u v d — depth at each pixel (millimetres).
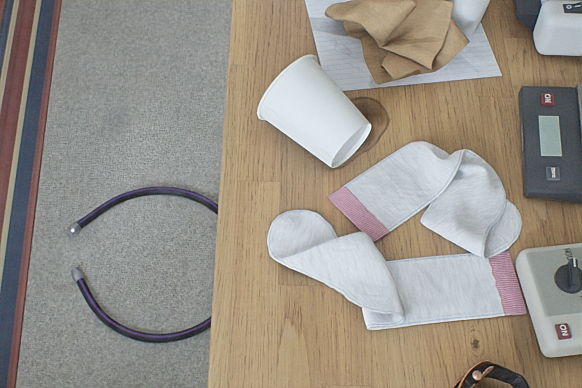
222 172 941
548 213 924
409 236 902
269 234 896
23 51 2052
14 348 1630
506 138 979
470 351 832
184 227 1797
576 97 985
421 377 816
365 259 866
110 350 1639
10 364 1612
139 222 1800
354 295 851
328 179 940
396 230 906
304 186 933
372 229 902
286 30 1062
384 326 838
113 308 1688
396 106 1000
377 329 840
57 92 1989
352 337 837
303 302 856
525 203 930
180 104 1979
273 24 1067
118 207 1819
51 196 1829
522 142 964
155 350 1642
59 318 1673
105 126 1938
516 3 1055
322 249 866
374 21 993
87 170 1869
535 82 1028
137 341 1651
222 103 1985
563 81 1031
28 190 1831
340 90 929
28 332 1654
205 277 1733
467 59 1044
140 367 1622
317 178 940
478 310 854
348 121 903
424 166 943
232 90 1006
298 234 896
